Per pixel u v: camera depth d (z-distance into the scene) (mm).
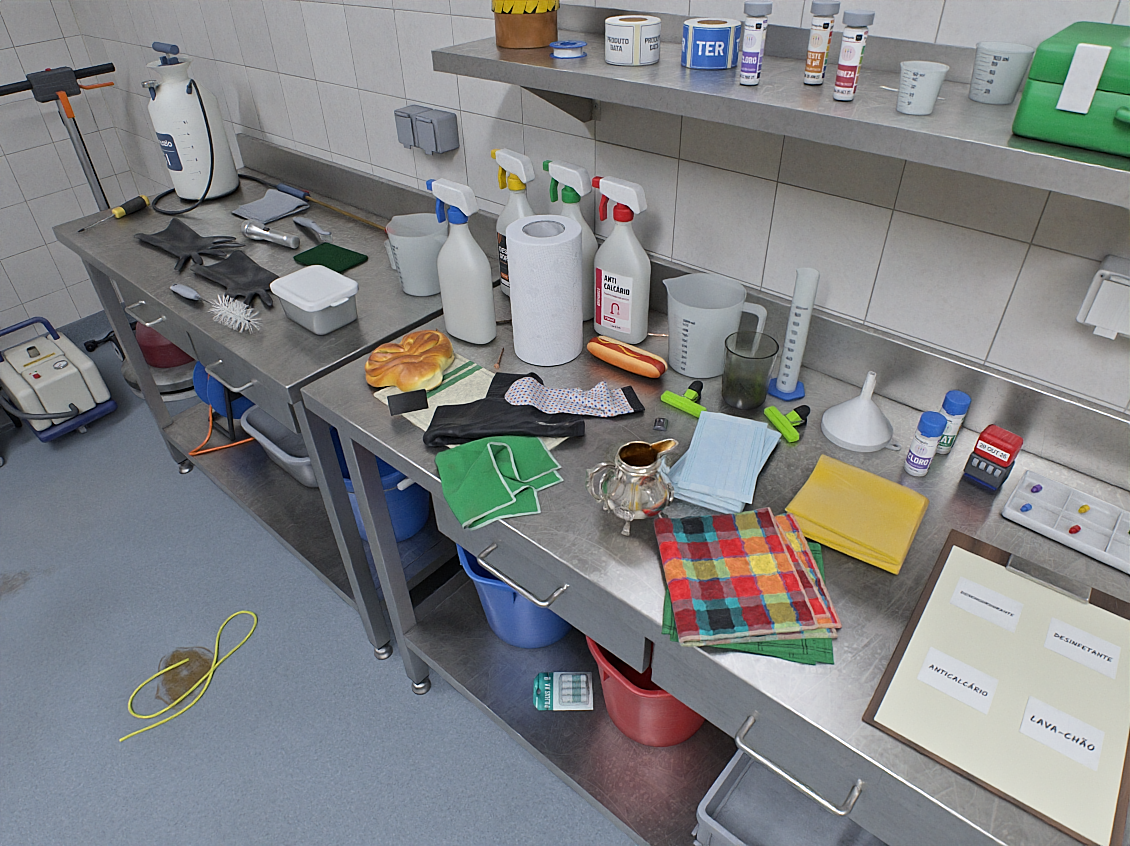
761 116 790
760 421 1070
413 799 1511
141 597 1964
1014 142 657
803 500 918
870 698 707
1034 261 893
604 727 1371
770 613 772
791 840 1191
